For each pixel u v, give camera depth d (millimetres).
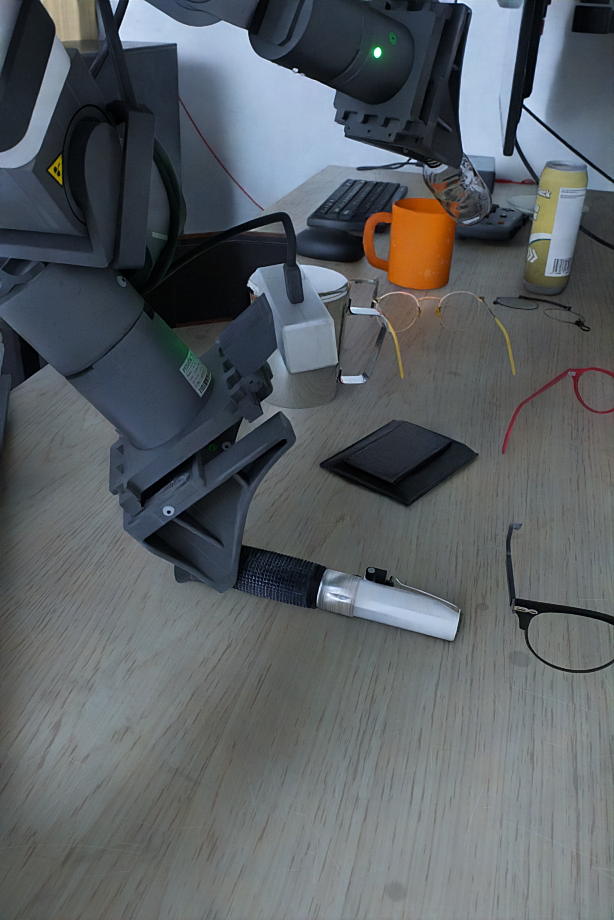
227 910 320
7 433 654
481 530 557
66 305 364
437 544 541
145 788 369
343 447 651
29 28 268
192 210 1949
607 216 1389
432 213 950
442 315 925
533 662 447
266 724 404
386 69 526
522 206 1376
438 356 820
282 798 367
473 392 749
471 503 586
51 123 295
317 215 1240
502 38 1587
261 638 458
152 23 1758
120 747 388
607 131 1616
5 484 588
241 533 443
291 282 388
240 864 337
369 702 419
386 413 706
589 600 495
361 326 886
